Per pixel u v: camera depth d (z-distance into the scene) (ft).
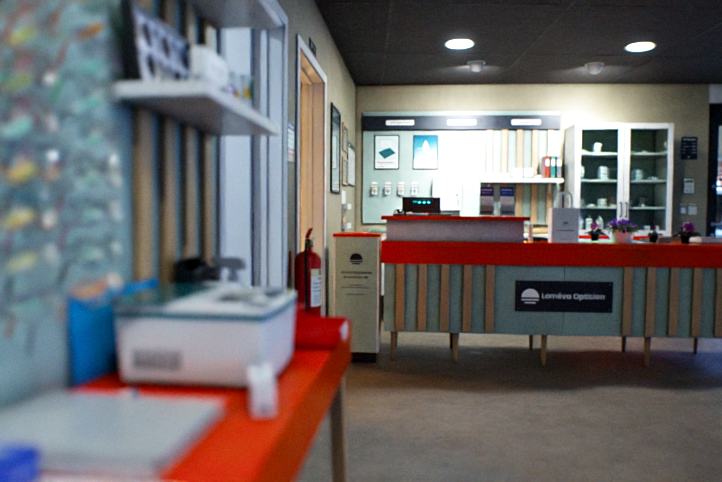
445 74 18.935
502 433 9.440
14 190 2.974
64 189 3.268
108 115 3.895
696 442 8.986
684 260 13.011
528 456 8.522
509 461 8.349
